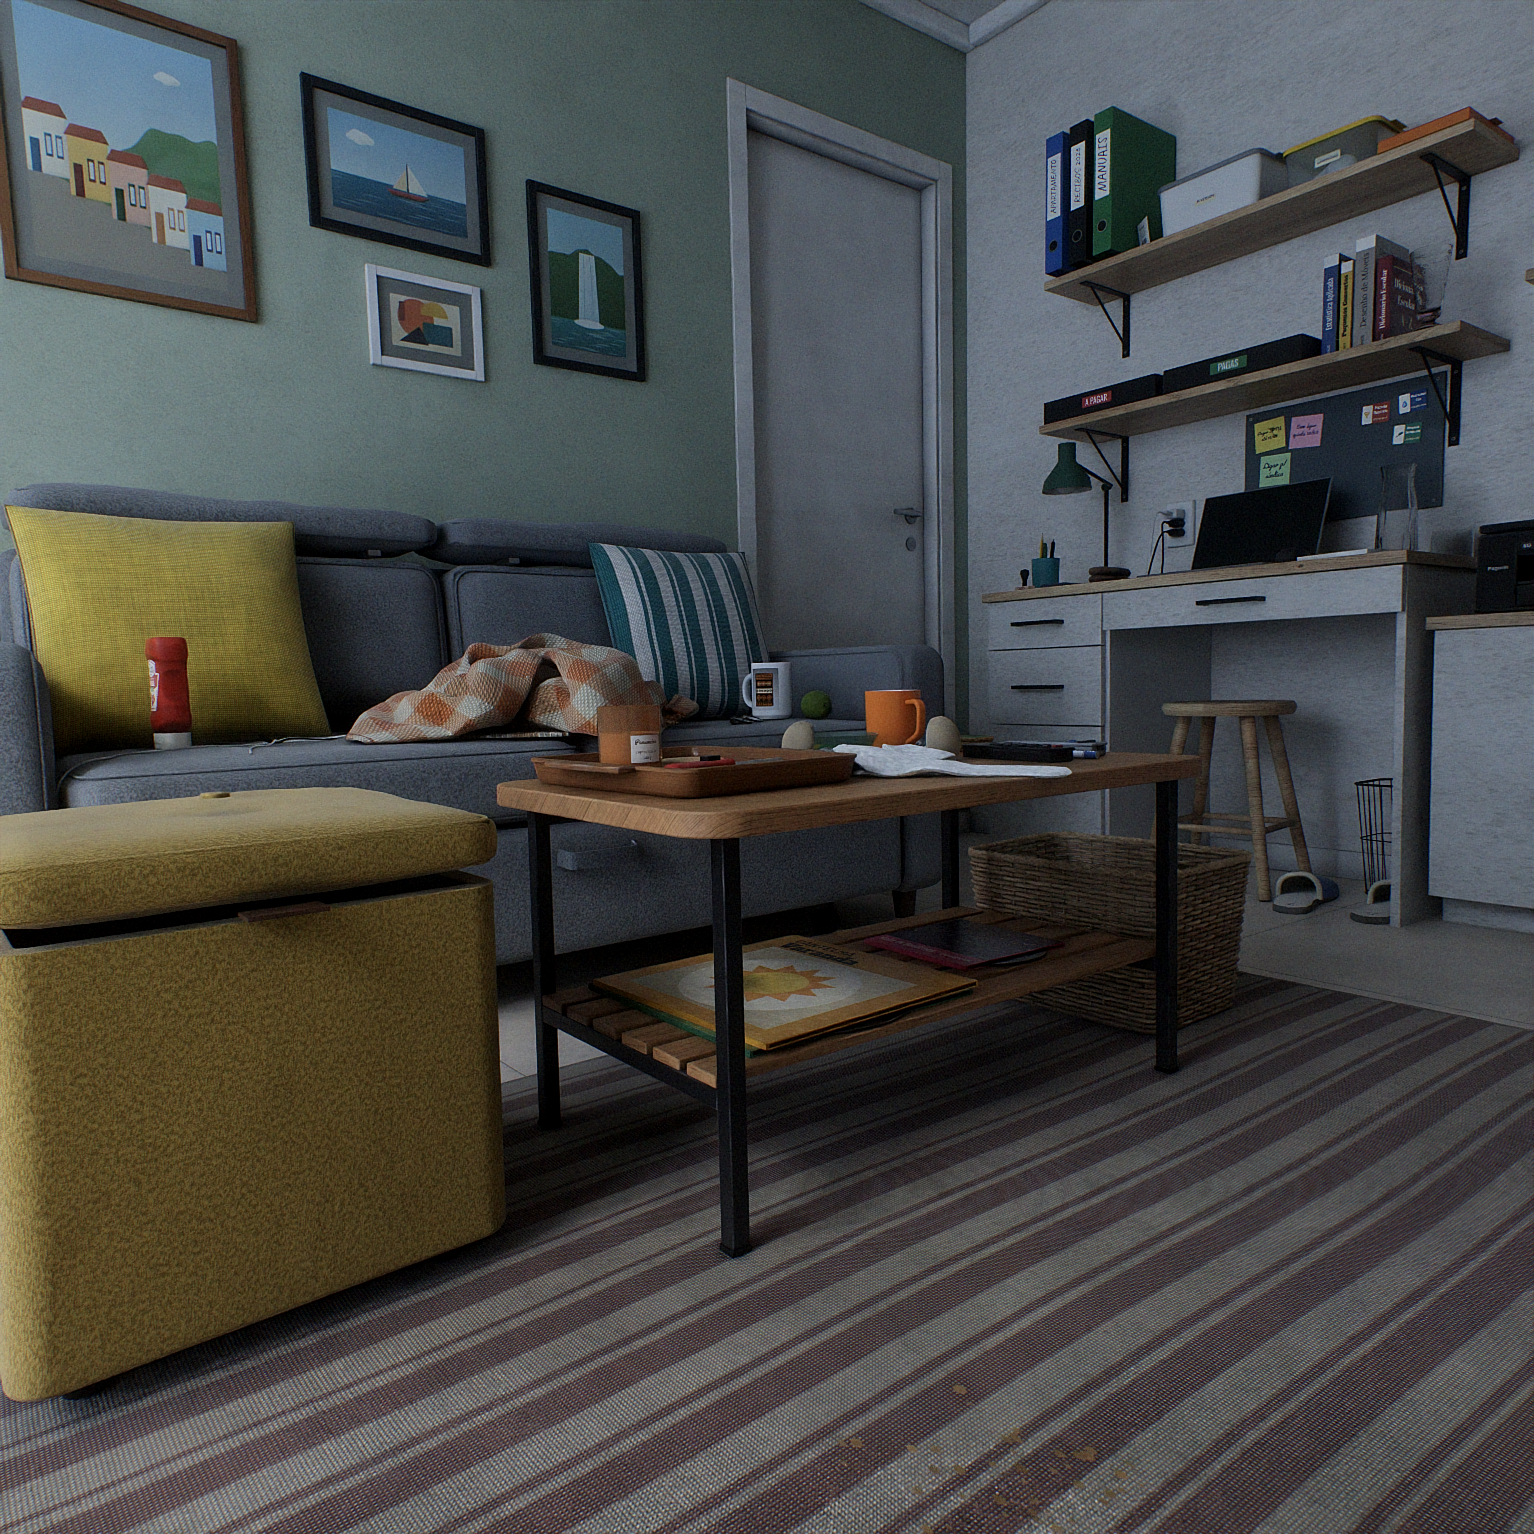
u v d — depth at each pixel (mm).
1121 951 1403
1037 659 2846
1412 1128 1243
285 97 2294
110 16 2099
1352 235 2638
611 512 2803
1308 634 2774
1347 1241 1002
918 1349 853
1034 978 1287
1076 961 1359
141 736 1735
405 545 2198
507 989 1913
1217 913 1616
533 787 1194
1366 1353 842
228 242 2234
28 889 756
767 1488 714
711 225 2950
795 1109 1328
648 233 2832
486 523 2286
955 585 3603
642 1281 958
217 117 2213
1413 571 2175
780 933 2281
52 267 2059
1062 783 1202
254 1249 862
